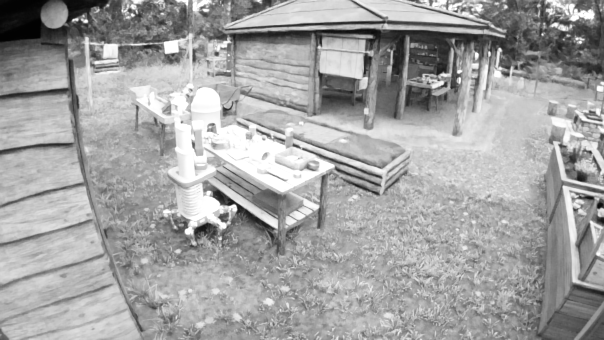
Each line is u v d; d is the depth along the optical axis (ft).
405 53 21.469
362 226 9.399
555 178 9.178
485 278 6.335
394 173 12.123
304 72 23.039
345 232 9.130
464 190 11.462
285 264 7.594
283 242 7.884
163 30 46.693
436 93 25.996
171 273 6.748
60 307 2.840
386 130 19.812
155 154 14.339
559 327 3.588
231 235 8.712
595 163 8.934
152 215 9.273
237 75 29.215
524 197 10.253
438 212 10.006
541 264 6.257
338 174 12.807
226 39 67.622
